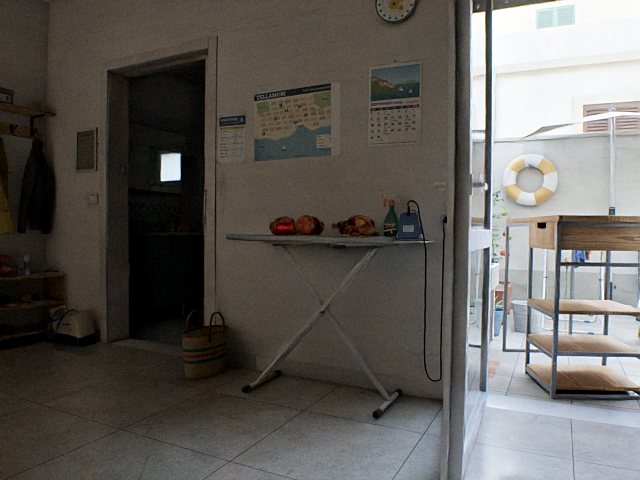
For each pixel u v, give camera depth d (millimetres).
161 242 4578
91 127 3701
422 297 2568
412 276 2590
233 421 2215
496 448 1944
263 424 2186
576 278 5582
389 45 2614
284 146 2924
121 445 1935
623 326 4442
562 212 5634
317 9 2804
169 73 5228
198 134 5686
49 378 2771
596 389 2516
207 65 3277
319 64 2807
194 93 5601
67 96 3828
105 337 3666
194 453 1885
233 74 3083
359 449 1942
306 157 2860
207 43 3159
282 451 1918
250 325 3068
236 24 3065
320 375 2841
